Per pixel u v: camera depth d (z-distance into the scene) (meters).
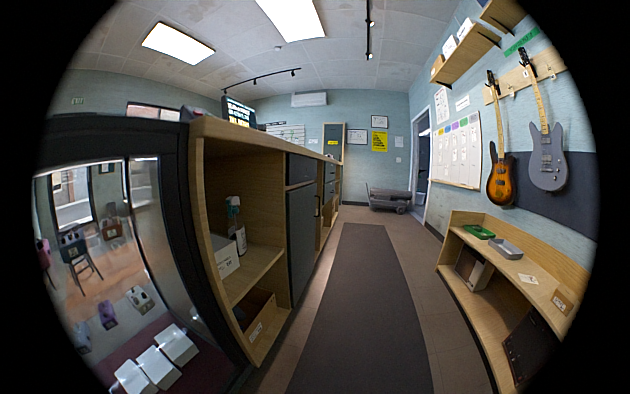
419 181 4.174
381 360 0.474
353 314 0.816
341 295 0.995
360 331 0.681
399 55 1.689
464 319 0.548
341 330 0.699
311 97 3.324
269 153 0.588
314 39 1.596
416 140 2.988
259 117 3.926
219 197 0.693
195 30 0.880
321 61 2.210
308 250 0.948
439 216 1.856
